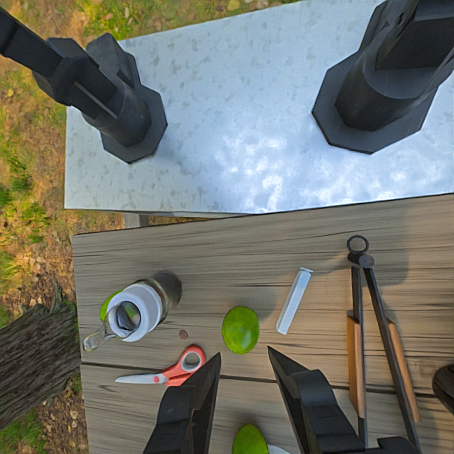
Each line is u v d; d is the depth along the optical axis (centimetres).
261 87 33.7
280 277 23.0
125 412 28.4
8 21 15.6
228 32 35.0
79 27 126.5
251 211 34.3
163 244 26.7
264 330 23.5
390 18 24.6
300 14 32.1
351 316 20.6
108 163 41.5
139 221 107.2
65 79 24.0
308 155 32.0
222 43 35.3
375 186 29.7
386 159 29.4
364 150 29.3
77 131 43.5
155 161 38.8
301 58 32.1
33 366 102.8
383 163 29.5
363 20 29.9
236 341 18.0
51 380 105.9
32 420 139.5
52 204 133.4
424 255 19.6
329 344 21.8
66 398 131.5
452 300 19.1
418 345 19.8
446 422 19.3
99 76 28.1
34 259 137.7
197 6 107.2
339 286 21.5
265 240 23.4
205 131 36.2
